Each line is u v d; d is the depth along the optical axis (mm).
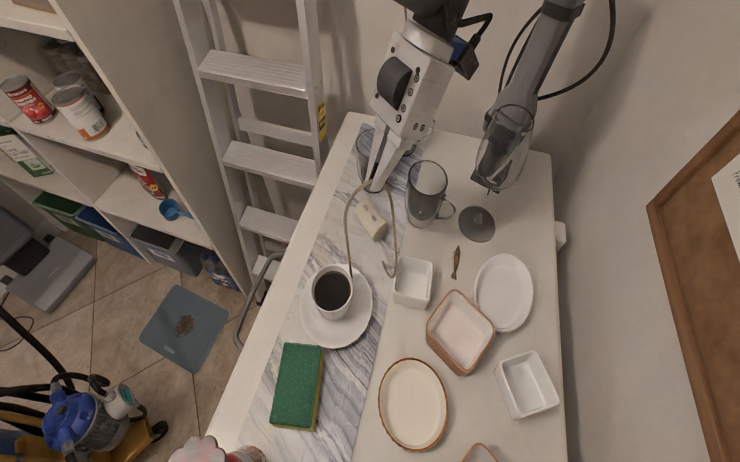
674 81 506
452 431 500
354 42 856
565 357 670
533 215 704
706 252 381
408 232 697
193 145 1002
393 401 522
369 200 690
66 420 883
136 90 789
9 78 992
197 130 1007
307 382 511
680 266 413
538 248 661
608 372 525
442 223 704
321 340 565
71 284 1645
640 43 621
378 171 445
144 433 1176
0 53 1012
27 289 1583
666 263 429
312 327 582
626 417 468
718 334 349
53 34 671
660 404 415
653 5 606
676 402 393
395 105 376
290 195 1472
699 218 400
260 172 999
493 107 661
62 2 620
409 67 363
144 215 1308
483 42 747
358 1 779
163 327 1524
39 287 1589
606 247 597
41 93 1030
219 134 996
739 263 342
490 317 586
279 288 642
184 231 1254
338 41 870
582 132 797
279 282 649
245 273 1451
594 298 604
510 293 608
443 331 576
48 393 1401
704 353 360
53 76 1148
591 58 696
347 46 871
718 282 360
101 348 1491
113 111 1069
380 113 407
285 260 675
